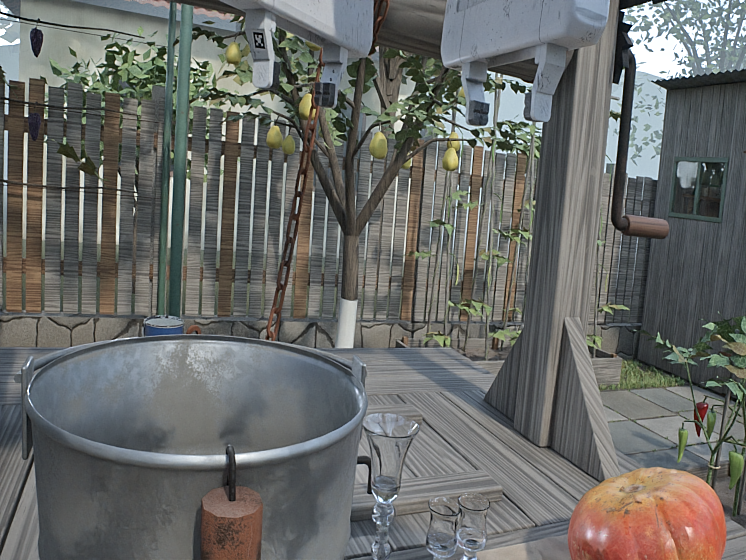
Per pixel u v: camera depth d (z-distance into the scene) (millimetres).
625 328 5867
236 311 4236
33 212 3614
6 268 3588
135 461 312
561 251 1045
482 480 887
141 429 519
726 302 4957
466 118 557
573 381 1037
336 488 391
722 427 2265
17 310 3642
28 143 3555
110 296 3868
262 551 347
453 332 5019
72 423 453
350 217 3243
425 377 1423
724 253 4989
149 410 524
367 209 3266
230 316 4339
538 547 762
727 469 2955
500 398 1247
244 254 4209
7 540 636
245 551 304
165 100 3805
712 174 5995
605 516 641
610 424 4018
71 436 320
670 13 13832
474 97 555
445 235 4872
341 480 396
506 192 5069
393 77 7936
